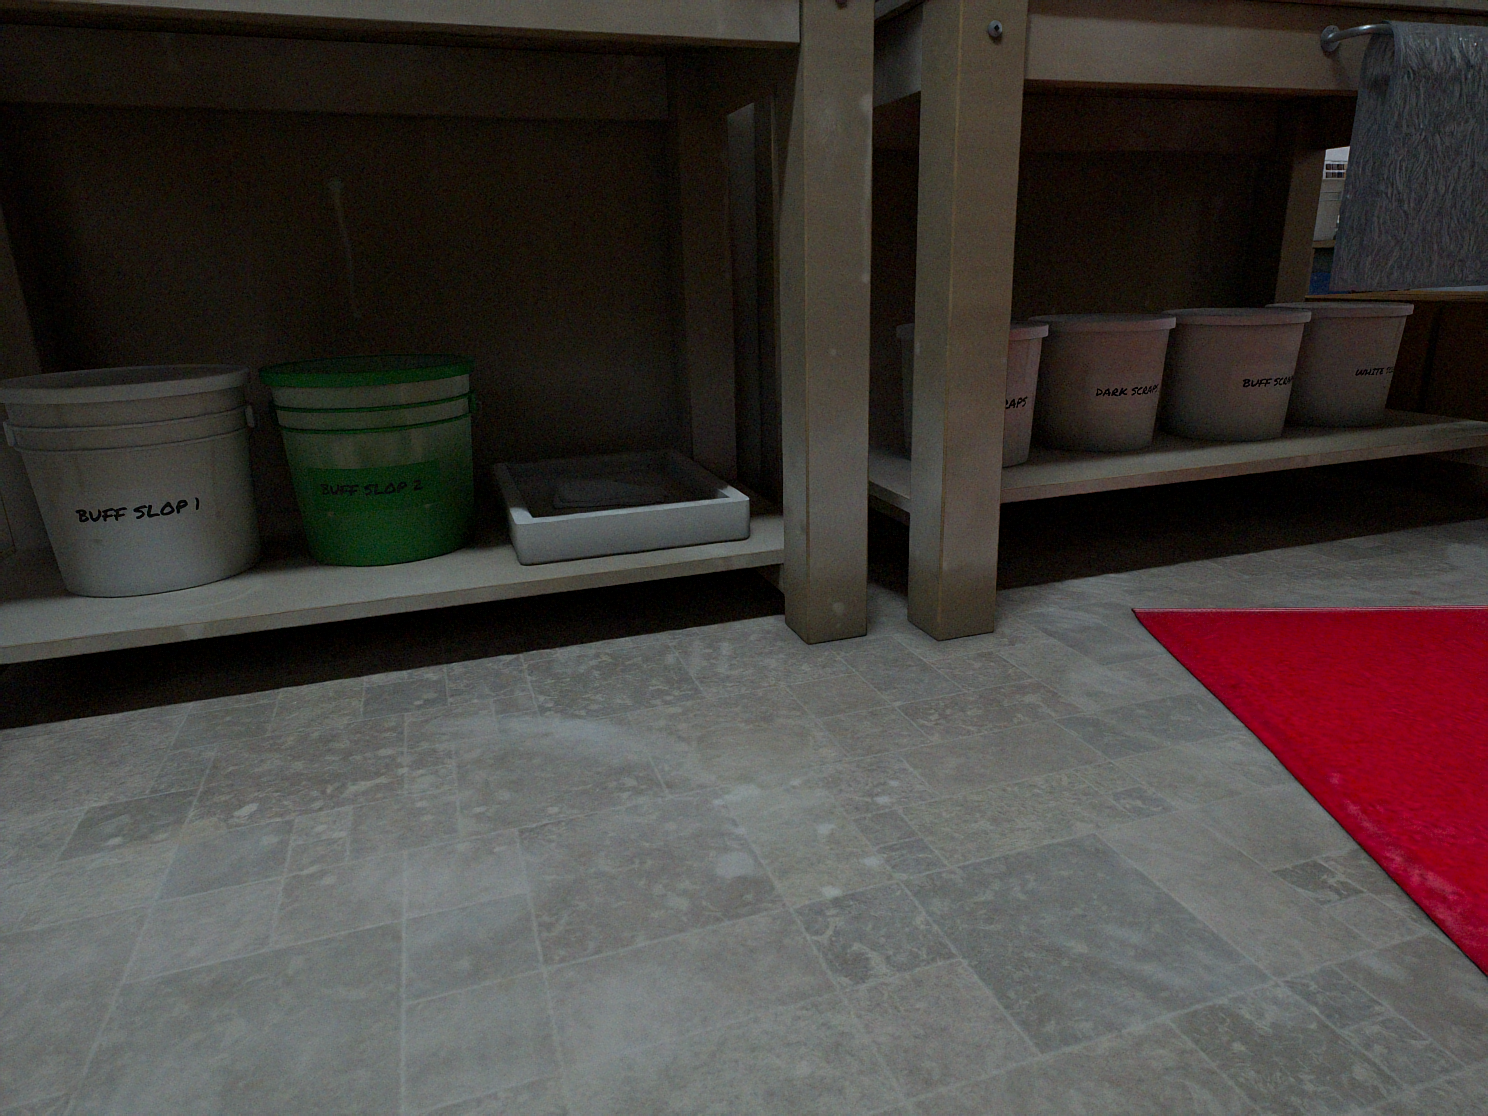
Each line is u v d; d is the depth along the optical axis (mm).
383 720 988
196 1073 558
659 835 775
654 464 1565
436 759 906
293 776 883
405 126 1382
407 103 1336
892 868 726
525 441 1557
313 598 1062
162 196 1310
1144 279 1867
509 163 1440
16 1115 534
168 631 992
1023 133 1652
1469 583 1307
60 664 1156
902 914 675
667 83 1442
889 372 1740
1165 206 1839
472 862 747
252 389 1407
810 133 989
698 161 1442
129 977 635
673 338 1592
